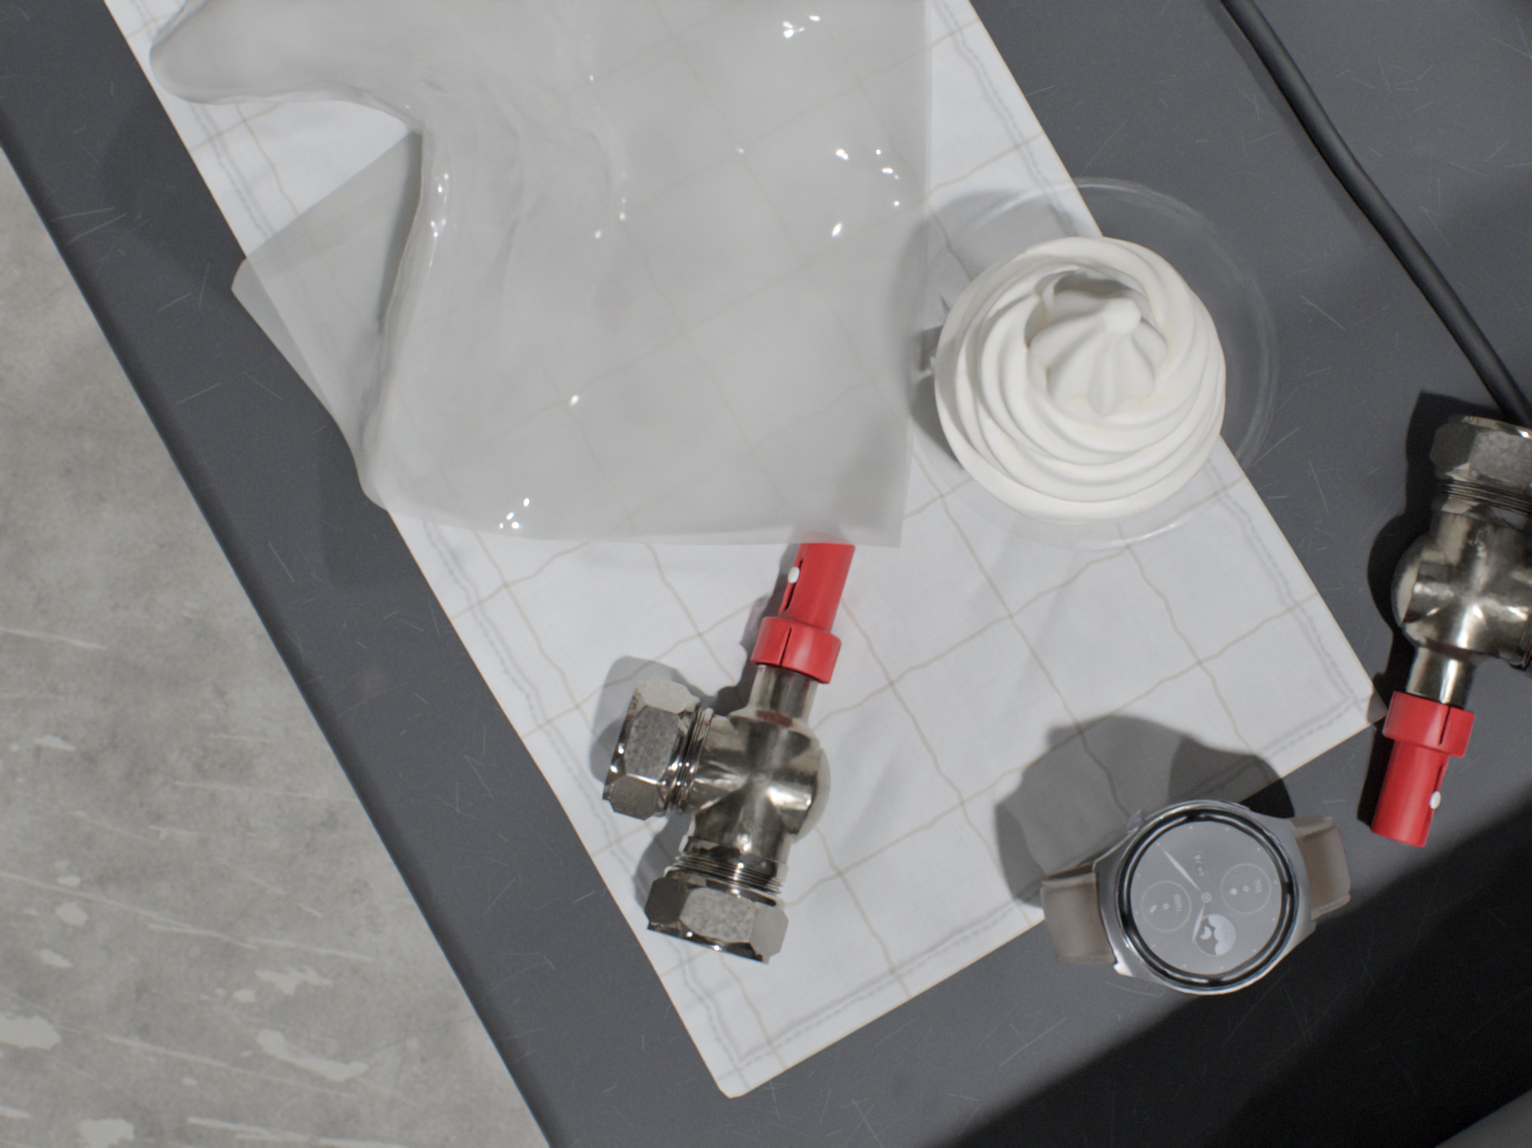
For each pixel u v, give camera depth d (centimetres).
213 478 69.2
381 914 133.0
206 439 69.3
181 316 69.7
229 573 135.1
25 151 70.3
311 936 132.8
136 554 135.2
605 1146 67.0
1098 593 68.7
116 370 136.4
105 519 135.5
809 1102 67.2
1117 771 68.1
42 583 135.0
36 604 134.9
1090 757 68.2
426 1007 132.4
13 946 132.7
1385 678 68.5
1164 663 68.5
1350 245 70.0
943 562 68.8
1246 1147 67.0
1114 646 68.6
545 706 68.3
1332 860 62.5
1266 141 70.3
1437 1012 67.5
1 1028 132.2
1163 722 68.3
